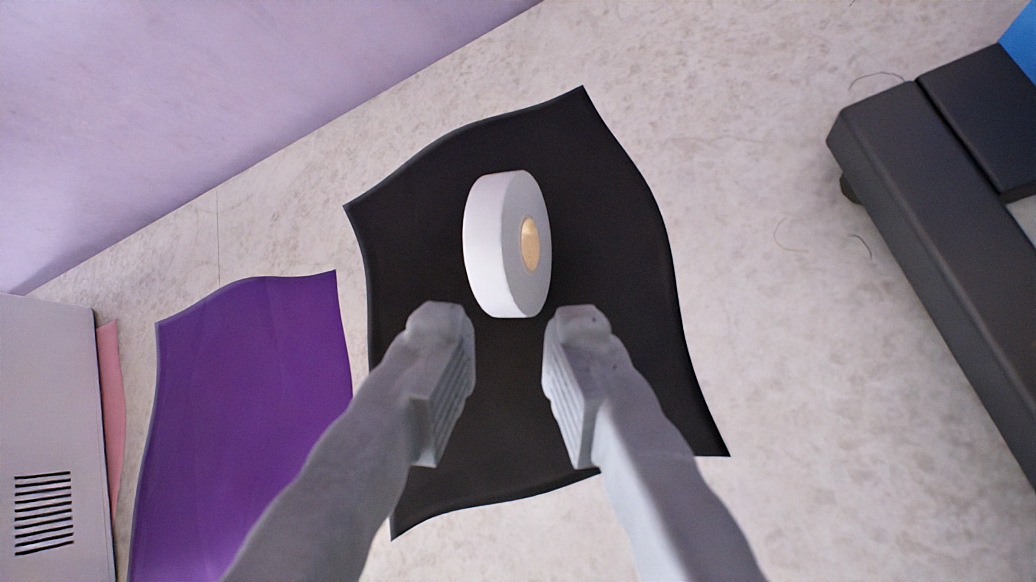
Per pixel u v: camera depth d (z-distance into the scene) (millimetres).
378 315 305
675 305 237
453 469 260
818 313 214
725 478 211
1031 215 194
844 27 241
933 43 223
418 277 300
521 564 234
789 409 209
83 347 395
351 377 300
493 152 303
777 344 217
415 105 339
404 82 349
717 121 253
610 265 255
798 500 199
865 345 204
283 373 322
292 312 333
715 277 234
